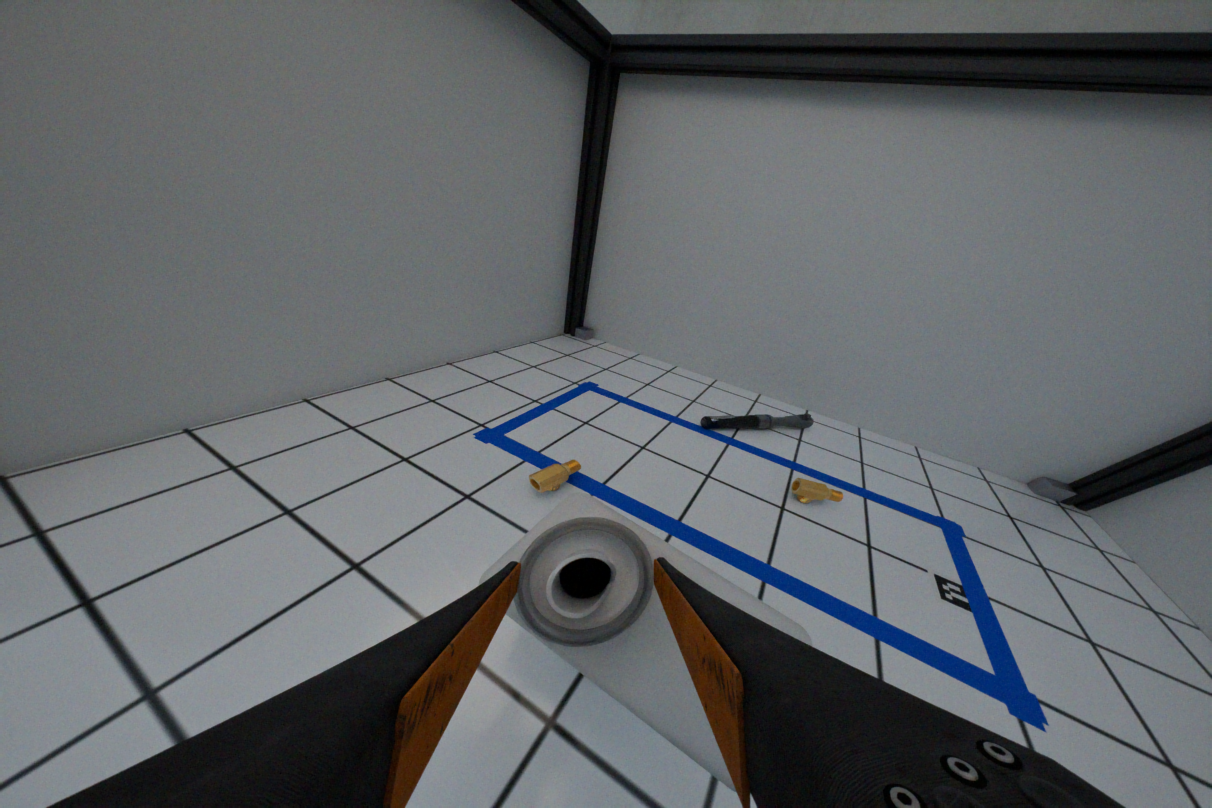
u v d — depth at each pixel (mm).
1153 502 520
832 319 644
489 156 517
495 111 488
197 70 284
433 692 55
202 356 384
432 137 444
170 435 395
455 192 506
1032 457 619
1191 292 431
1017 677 316
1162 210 407
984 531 499
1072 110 397
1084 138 404
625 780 215
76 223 279
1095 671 335
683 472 499
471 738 220
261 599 267
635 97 590
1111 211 424
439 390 581
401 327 557
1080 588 431
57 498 309
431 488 393
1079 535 531
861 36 416
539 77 511
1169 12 401
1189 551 453
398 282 513
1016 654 337
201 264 345
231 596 266
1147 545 495
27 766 182
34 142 248
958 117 439
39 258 274
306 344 461
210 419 422
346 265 447
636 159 646
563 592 123
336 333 483
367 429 463
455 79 429
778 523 440
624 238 748
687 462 522
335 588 283
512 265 672
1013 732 276
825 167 526
